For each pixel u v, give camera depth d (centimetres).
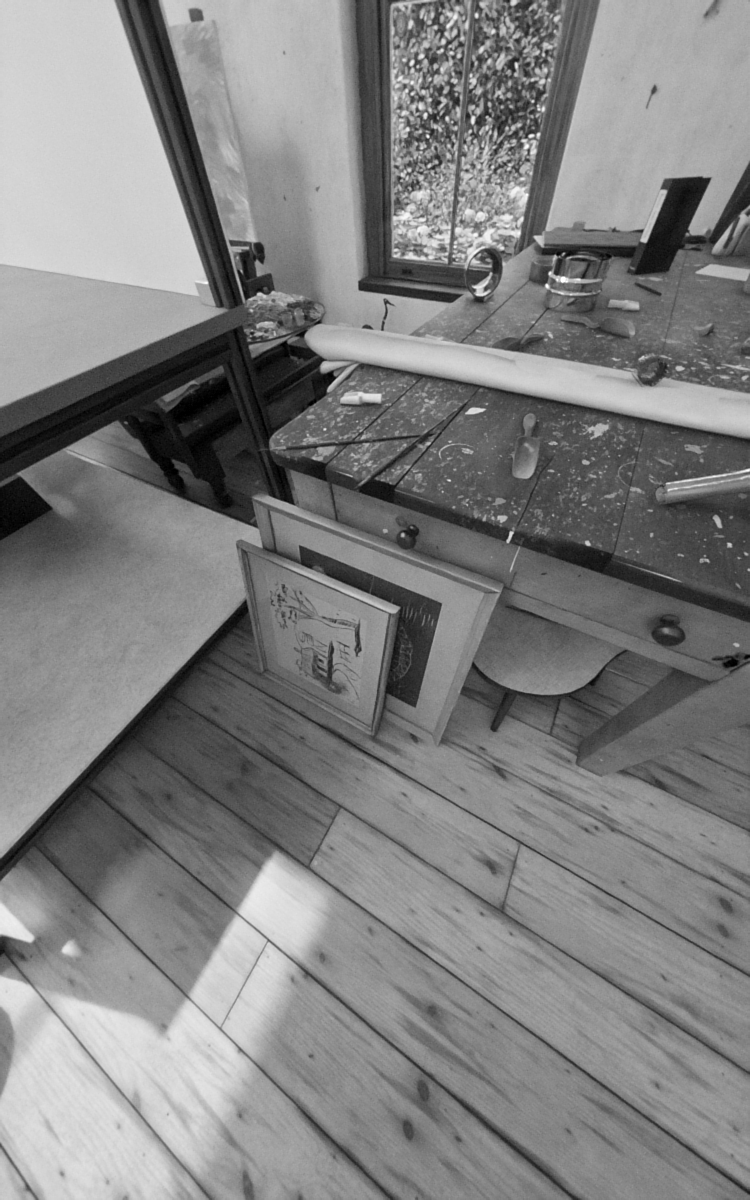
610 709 108.0
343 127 177.0
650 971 75.1
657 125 135.9
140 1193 60.7
